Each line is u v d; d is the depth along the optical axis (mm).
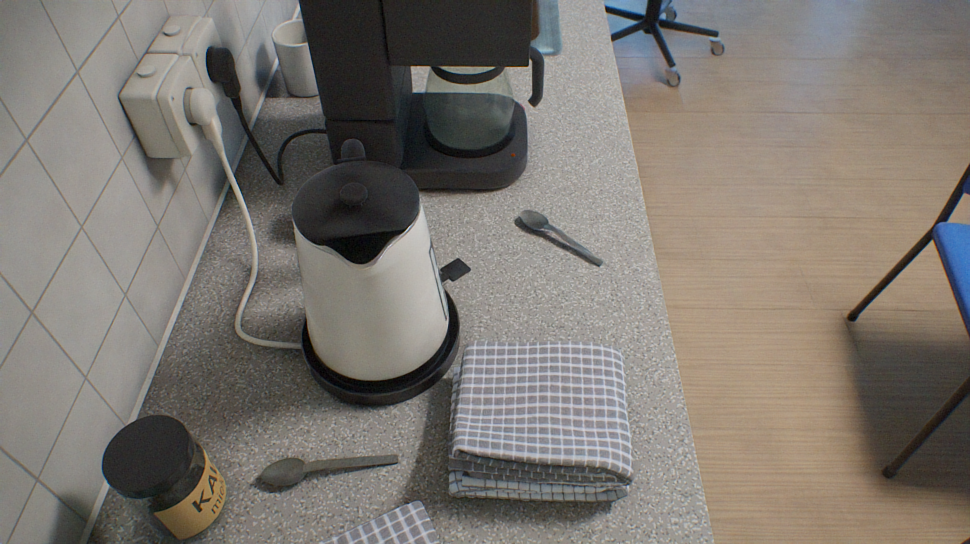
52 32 580
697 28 2795
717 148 2458
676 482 671
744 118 2578
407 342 686
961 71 2789
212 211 914
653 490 665
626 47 2916
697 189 2311
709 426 1717
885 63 2830
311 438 703
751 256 2105
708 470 1639
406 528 581
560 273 853
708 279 2043
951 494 1598
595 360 684
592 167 990
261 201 943
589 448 616
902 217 2219
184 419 718
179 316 809
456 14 753
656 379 750
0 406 523
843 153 2438
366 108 849
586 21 1269
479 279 847
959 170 2375
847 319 1941
